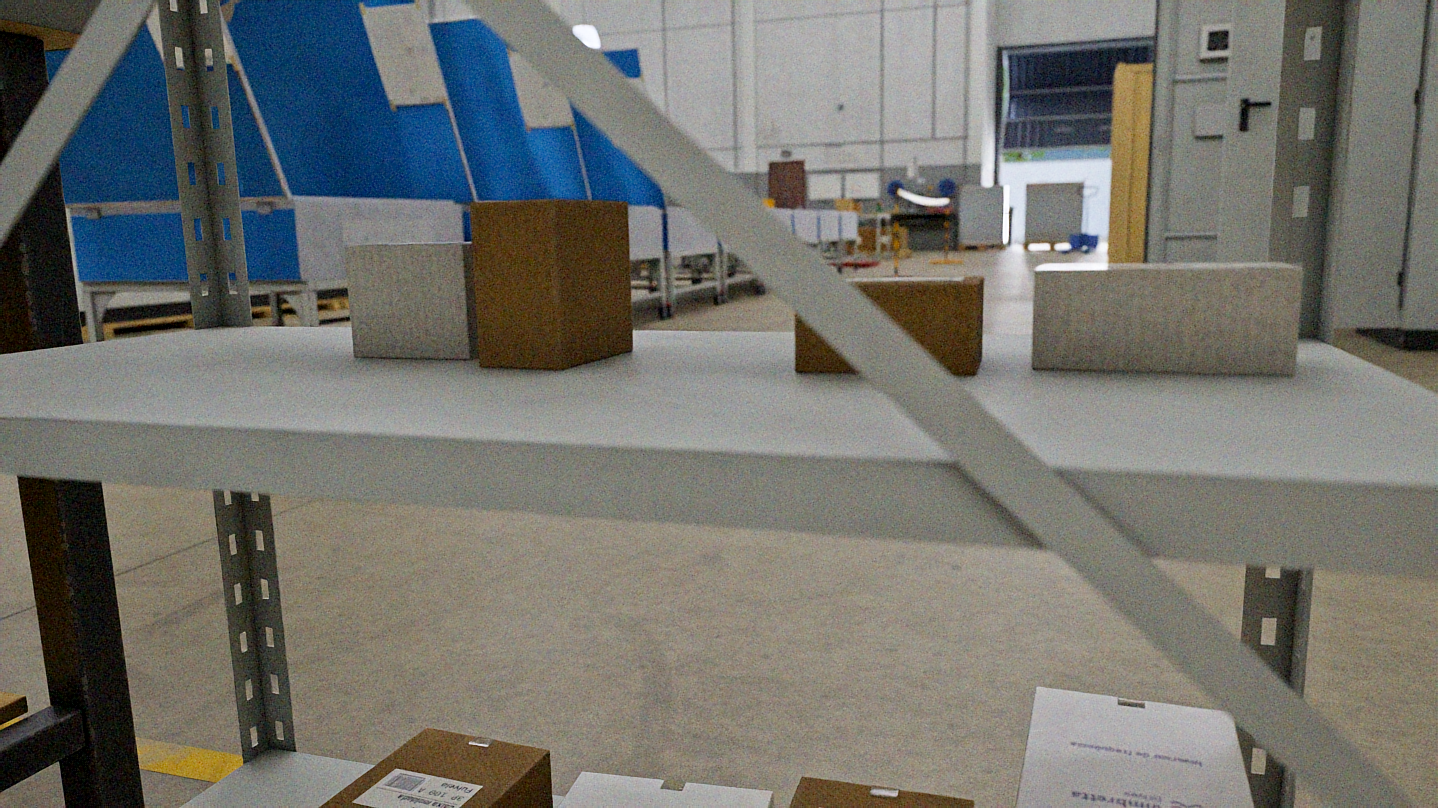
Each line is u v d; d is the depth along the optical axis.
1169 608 0.334
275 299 5.031
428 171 4.742
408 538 2.135
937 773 1.180
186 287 3.904
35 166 0.448
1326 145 0.659
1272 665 0.725
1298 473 0.326
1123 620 1.616
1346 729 1.260
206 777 1.206
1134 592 0.337
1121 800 0.595
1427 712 1.298
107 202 3.881
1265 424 0.403
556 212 0.589
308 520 2.286
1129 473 0.336
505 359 0.615
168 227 3.855
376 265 0.670
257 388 0.559
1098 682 1.402
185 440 0.458
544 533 2.149
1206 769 0.627
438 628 1.646
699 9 23.310
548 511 0.406
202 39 0.911
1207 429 0.396
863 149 22.720
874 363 0.350
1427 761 1.182
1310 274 0.675
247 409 0.491
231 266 0.945
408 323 0.671
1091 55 24.748
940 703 1.351
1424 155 4.511
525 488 0.408
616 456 0.393
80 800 1.020
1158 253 6.780
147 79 3.515
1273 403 0.448
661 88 23.907
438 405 0.491
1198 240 6.674
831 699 1.370
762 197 23.616
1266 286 0.516
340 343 0.781
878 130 22.552
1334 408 0.433
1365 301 4.671
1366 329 5.219
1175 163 6.650
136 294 6.843
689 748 1.249
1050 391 0.492
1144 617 0.337
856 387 0.517
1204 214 6.635
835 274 0.349
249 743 1.009
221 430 0.450
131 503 2.468
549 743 1.269
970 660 1.481
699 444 0.390
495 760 0.803
